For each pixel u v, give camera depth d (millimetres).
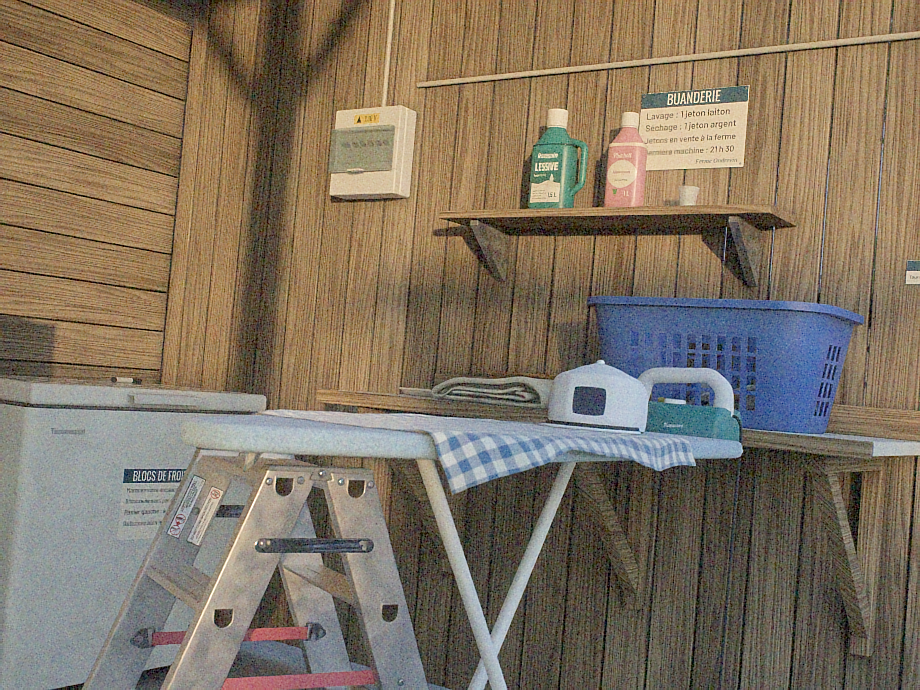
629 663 2953
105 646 2191
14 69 3518
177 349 4019
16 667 2911
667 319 2485
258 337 3797
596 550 3030
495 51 3338
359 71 3631
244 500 3555
